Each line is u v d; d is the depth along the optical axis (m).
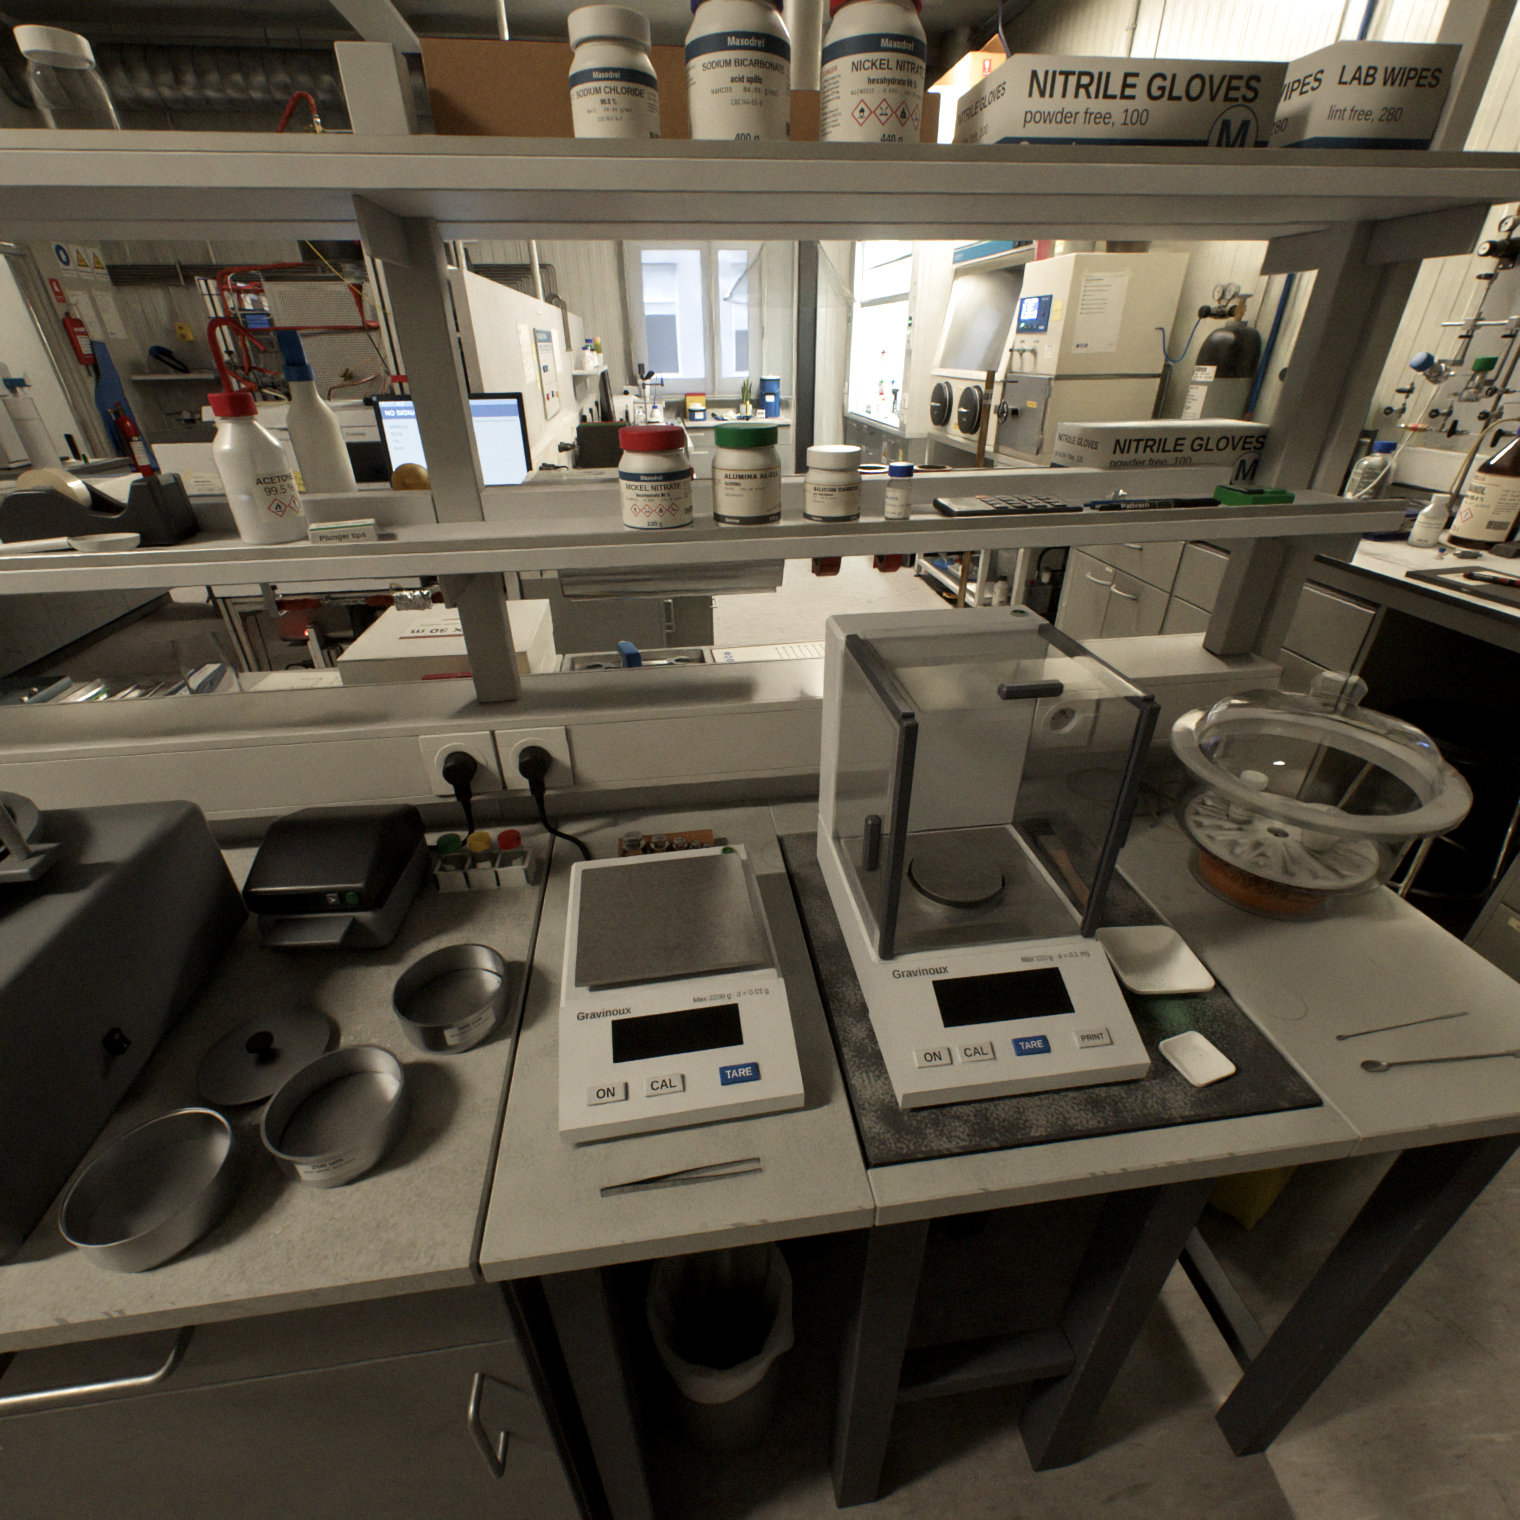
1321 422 0.893
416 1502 0.780
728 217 0.711
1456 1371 1.189
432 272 0.708
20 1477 0.648
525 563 0.716
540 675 1.009
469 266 3.493
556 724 0.900
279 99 4.829
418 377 0.749
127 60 4.621
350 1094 0.630
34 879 0.590
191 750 0.857
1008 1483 1.080
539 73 0.687
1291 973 0.752
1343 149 0.636
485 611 0.874
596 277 5.863
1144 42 3.637
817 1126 0.612
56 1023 0.558
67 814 0.712
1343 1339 0.922
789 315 6.082
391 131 0.655
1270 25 2.925
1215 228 0.830
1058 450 1.019
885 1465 1.099
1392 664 1.945
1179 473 0.901
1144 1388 1.175
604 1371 0.712
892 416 6.040
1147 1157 0.585
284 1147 0.595
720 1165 0.579
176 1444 0.655
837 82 0.606
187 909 0.714
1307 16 2.765
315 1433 0.678
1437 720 1.843
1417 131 0.648
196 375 5.561
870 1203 0.557
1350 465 2.672
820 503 0.754
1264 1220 1.396
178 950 0.698
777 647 1.559
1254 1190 1.333
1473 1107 0.620
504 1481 0.783
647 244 5.733
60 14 4.681
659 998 0.648
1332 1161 1.494
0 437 4.007
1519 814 1.828
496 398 2.122
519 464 2.202
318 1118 0.611
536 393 3.227
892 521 0.744
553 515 0.831
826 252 5.980
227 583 0.690
